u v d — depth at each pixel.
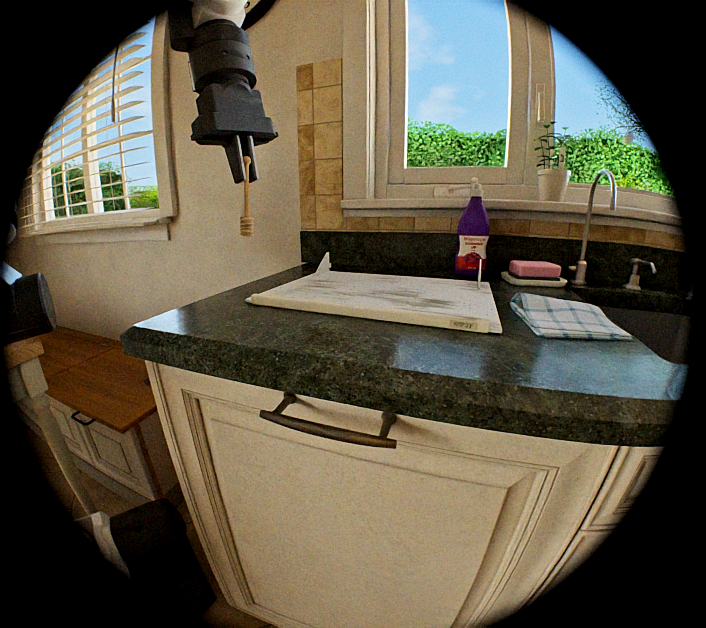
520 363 0.315
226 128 0.369
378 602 0.460
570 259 0.682
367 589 0.456
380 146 0.890
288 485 0.431
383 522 0.393
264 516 0.477
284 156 0.930
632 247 0.678
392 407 0.299
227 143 0.391
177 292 1.245
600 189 0.743
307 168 0.907
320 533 0.444
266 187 0.980
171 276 1.231
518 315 0.464
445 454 0.333
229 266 1.118
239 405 0.412
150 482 0.963
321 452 0.389
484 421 0.271
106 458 1.029
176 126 1.023
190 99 0.974
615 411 0.237
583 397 0.253
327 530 0.436
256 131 0.400
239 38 0.355
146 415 0.935
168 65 0.962
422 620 0.444
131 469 0.985
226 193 1.034
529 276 0.662
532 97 0.723
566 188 0.709
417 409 0.290
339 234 0.923
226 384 0.414
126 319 1.419
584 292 0.649
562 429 0.249
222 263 1.125
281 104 0.884
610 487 0.275
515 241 0.773
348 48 0.762
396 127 0.870
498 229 0.788
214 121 0.357
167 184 1.076
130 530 0.637
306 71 0.822
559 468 0.290
